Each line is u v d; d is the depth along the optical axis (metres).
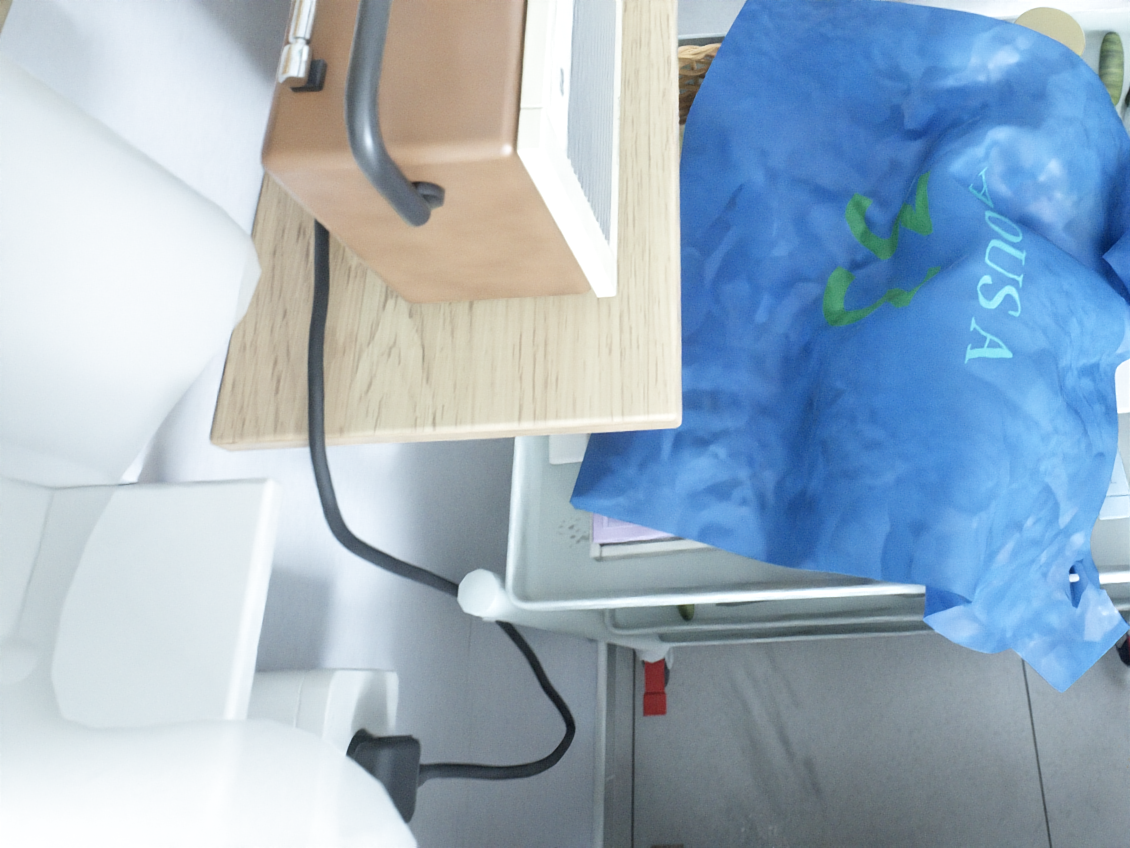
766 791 1.205
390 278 0.425
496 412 0.438
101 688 0.356
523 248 0.403
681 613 0.890
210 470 0.440
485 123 0.337
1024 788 1.195
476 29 0.355
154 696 0.354
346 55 0.352
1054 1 0.935
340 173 0.339
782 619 0.895
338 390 0.446
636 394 0.439
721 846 1.182
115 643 0.363
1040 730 1.221
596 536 0.592
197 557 0.375
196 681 0.356
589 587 0.619
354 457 0.583
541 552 0.630
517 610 0.627
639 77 0.514
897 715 1.236
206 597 0.368
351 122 0.303
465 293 0.444
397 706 0.621
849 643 1.275
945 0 0.926
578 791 1.074
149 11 0.417
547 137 0.340
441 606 0.707
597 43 0.452
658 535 0.591
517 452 0.626
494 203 0.365
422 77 0.347
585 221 0.396
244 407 0.444
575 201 0.379
